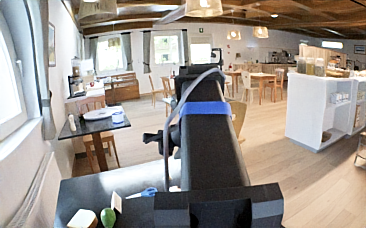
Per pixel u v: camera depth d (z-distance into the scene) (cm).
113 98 606.5
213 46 817.1
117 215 71.3
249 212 15.5
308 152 265.5
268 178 218.3
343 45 901.3
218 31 801.7
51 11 173.0
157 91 530.1
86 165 259.3
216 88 26.6
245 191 13.3
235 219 14.4
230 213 14.1
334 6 382.1
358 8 414.1
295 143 295.3
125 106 589.0
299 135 278.9
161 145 43.1
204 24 768.4
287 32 964.3
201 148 17.6
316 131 249.3
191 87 24.4
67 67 301.8
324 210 152.8
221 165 15.9
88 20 180.0
